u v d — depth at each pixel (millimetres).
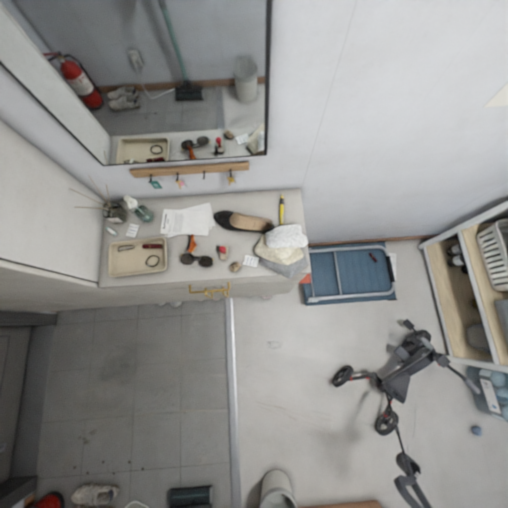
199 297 1565
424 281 1897
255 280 1108
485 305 1421
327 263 1797
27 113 641
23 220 694
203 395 1708
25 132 699
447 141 869
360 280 1766
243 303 1861
